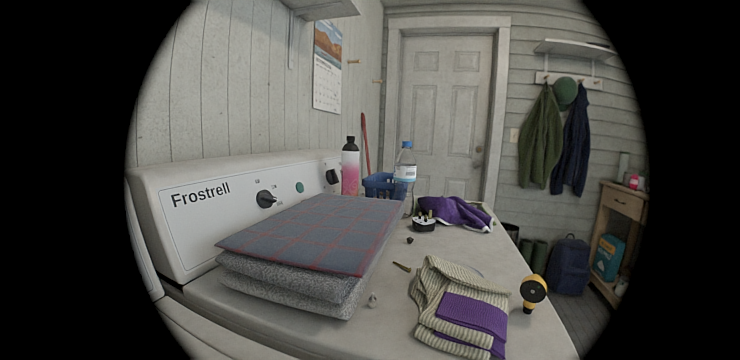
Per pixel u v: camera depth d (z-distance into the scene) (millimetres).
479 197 2066
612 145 1611
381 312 275
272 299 263
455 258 415
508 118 1791
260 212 457
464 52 1901
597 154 1658
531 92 1713
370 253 298
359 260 279
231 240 306
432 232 529
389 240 477
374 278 345
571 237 1807
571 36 1558
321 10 785
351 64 1357
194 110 494
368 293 310
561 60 1616
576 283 1568
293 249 296
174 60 420
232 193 404
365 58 1574
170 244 280
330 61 1097
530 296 263
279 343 242
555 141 1626
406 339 235
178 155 468
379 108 2021
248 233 333
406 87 2061
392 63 1927
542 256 1726
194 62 472
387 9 1864
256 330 248
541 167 1669
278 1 706
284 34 766
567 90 1514
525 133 1739
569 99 1543
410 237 465
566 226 1803
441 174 2114
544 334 235
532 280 260
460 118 1996
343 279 254
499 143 1830
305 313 264
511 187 1873
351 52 1338
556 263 1655
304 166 641
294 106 878
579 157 1599
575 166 1619
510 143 1821
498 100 1778
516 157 1828
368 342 229
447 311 245
